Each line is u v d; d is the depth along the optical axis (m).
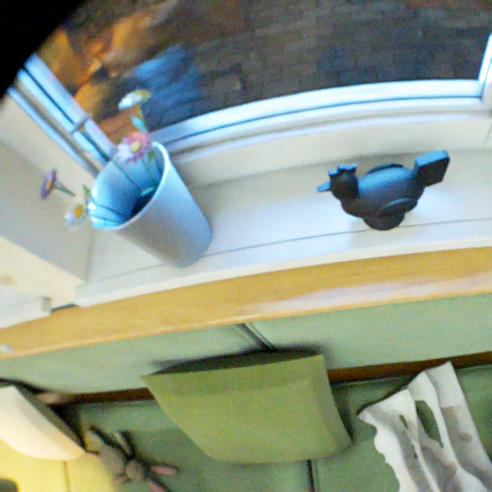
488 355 1.132
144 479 0.946
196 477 0.987
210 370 0.715
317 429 0.820
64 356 0.622
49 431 0.828
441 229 0.518
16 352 0.554
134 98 0.289
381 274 0.584
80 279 0.489
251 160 0.467
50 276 0.446
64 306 0.574
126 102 0.286
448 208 0.524
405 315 0.673
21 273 0.405
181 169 0.448
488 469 0.988
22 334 0.562
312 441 0.846
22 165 0.325
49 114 0.275
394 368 1.123
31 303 0.497
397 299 0.581
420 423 1.014
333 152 0.484
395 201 0.454
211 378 0.711
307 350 0.795
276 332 0.673
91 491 0.952
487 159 0.542
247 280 0.582
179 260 0.475
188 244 0.458
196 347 0.679
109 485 0.961
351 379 1.117
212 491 0.978
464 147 0.536
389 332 0.750
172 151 0.427
